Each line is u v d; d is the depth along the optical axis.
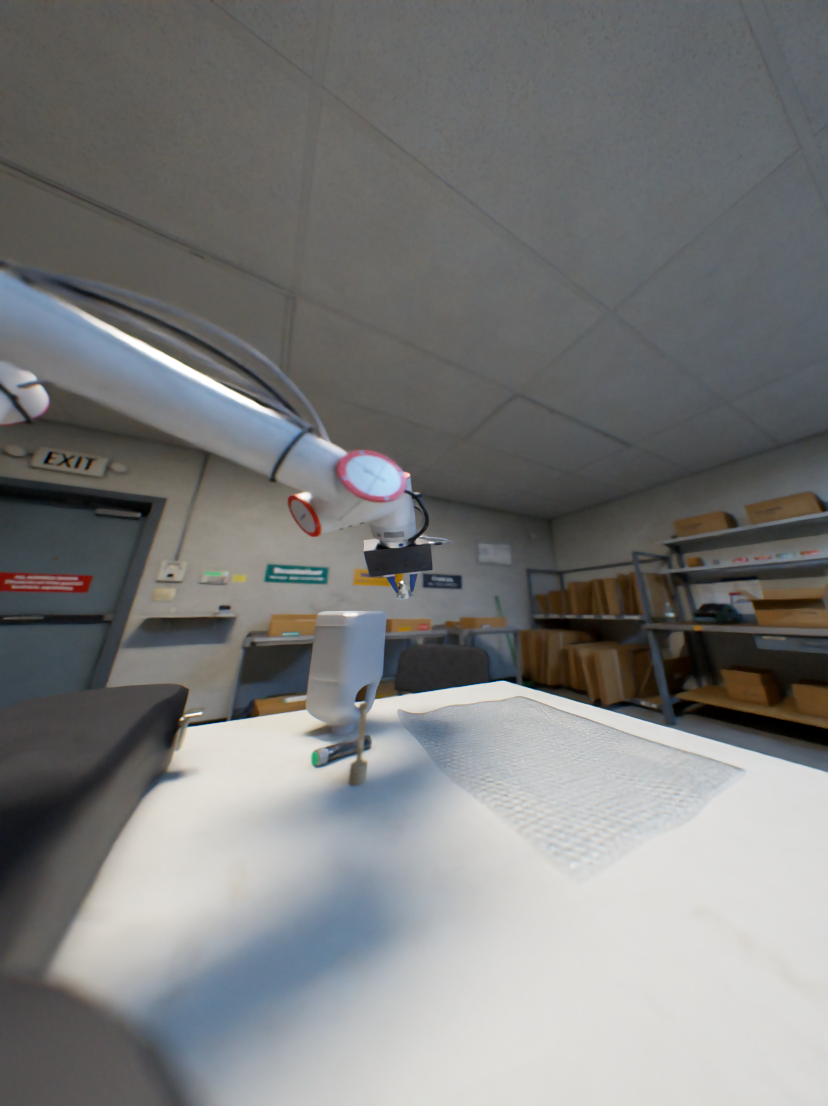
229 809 0.317
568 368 1.709
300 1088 0.131
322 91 0.794
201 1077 0.134
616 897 0.217
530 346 1.566
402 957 0.180
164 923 0.201
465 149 0.896
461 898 0.217
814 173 0.948
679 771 0.386
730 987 0.165
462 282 1.259
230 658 2.260
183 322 1.416
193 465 2.494
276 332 1.469
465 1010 0.156
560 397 1.942
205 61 0.750
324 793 0.344
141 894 0.222
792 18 0.700
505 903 0.213
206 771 0.393
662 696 2.249
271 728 0.536
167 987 0.167
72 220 1.046
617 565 3.529
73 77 0.772
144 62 0.751
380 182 0.964
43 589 2.068
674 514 3.128
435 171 0.940
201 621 2.239
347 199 1.003
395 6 0.684
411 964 0.177
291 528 2.729
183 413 0.265
